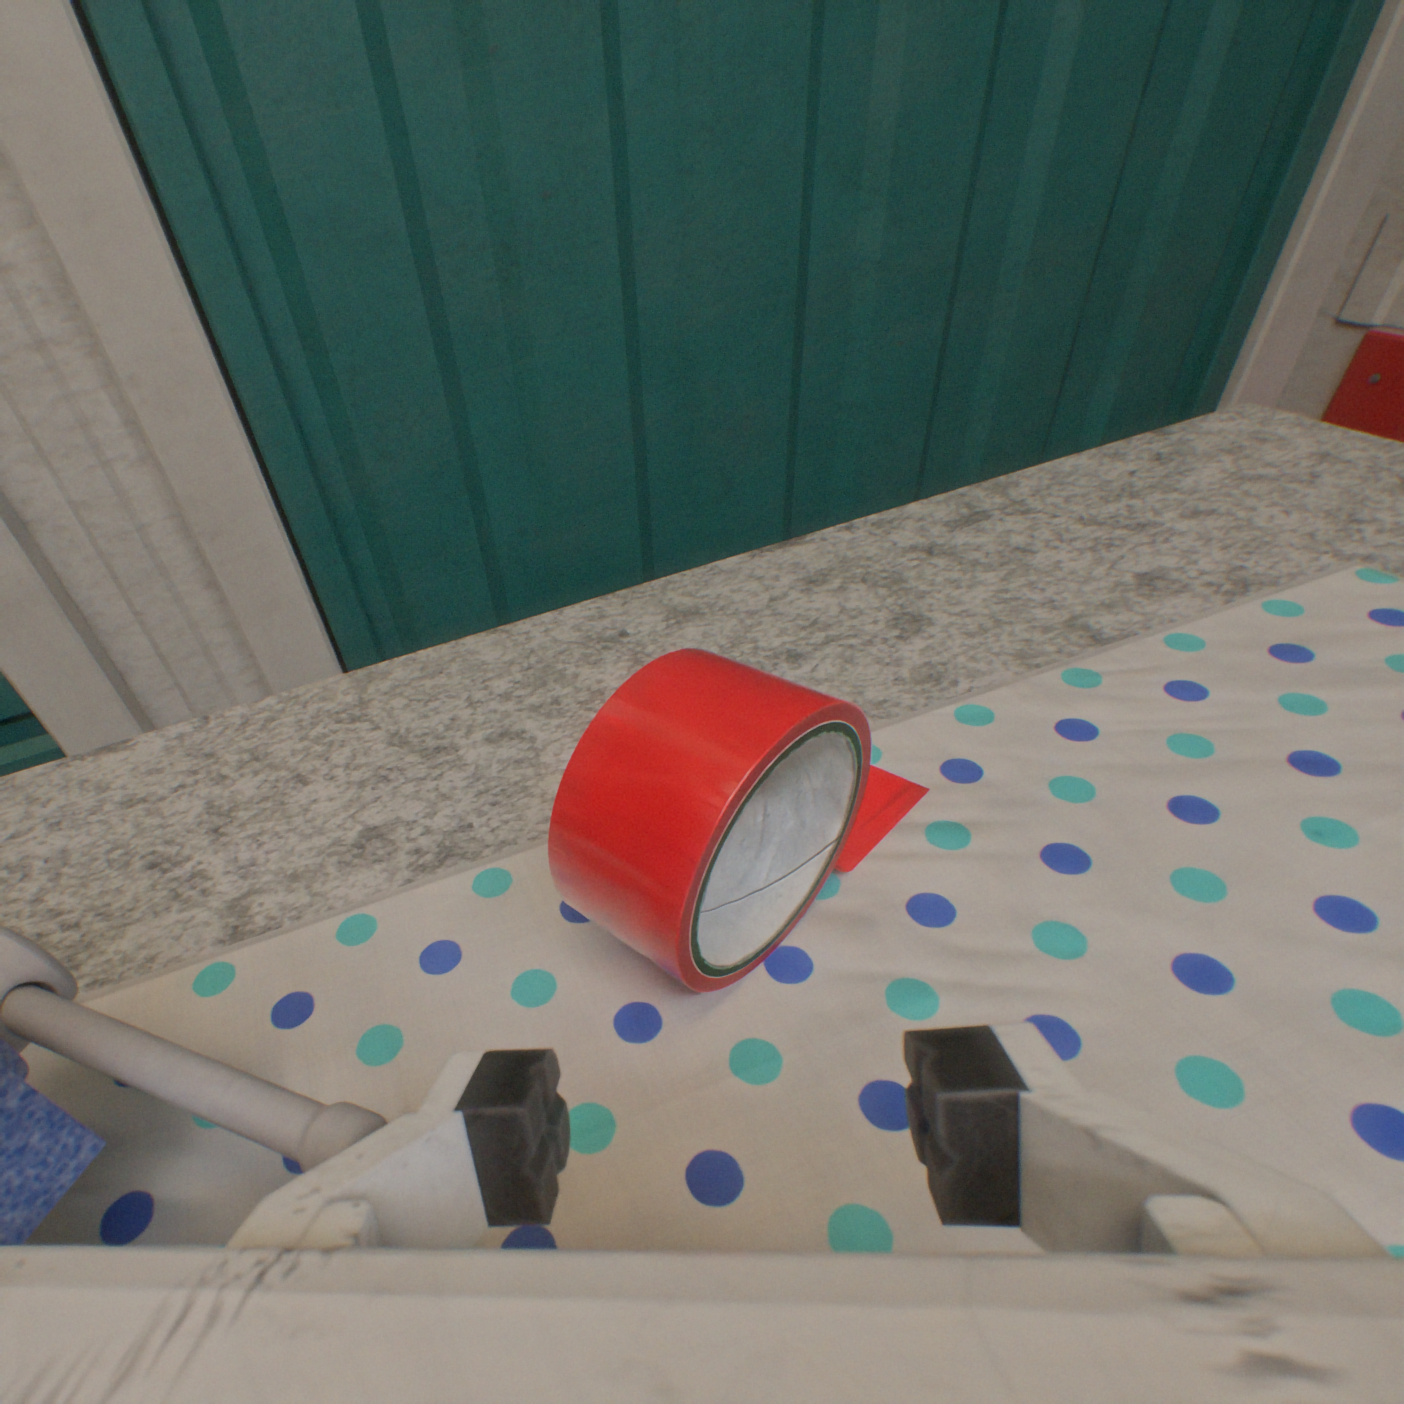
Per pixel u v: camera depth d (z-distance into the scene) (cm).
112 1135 24.3
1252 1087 20.5
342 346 59.6
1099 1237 7.7
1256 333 84.3
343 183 53.5
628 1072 23.3
